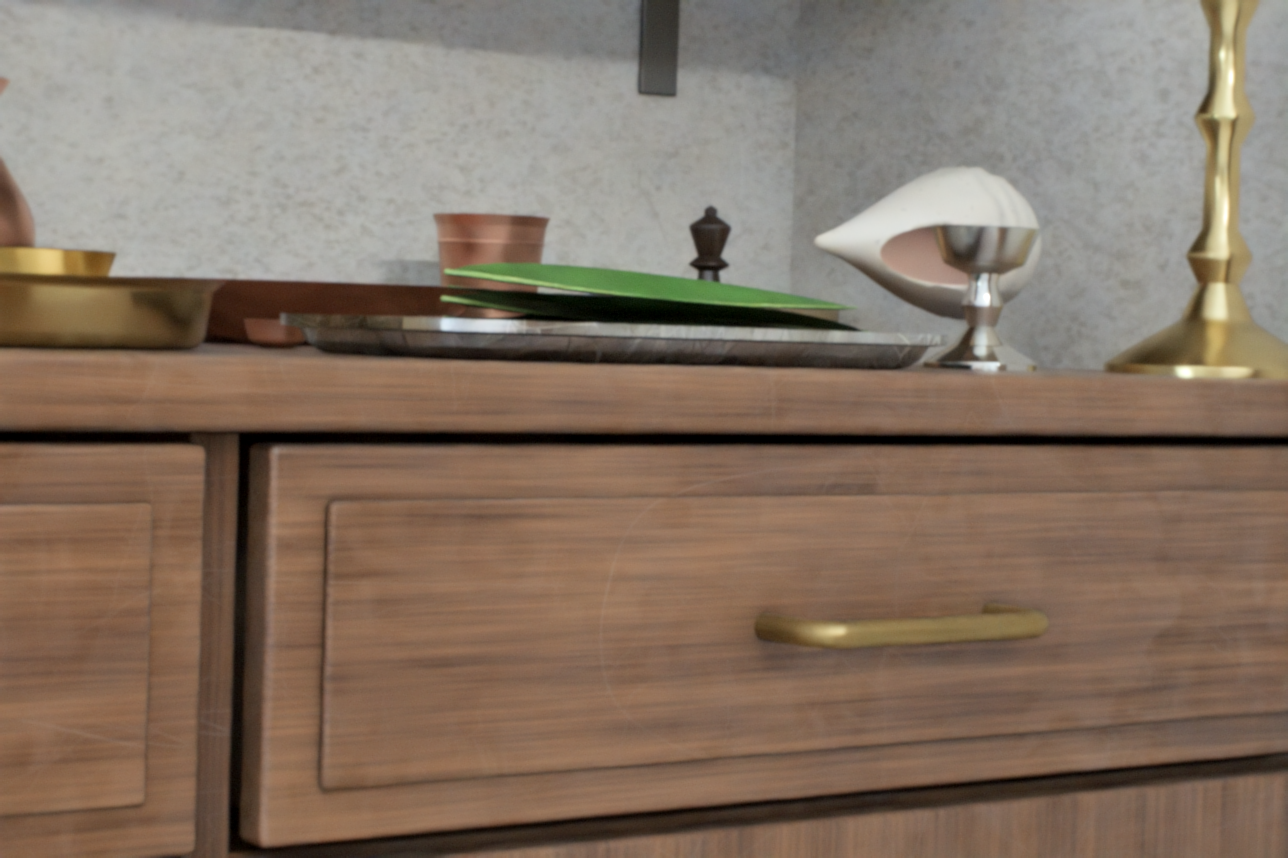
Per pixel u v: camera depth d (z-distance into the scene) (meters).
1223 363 1.166
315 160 1.397
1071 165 1.396
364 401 0.900
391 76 1.420
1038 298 1.415
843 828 1.031
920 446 1.047
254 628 0.893
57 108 1.315
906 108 1.498
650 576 0.969
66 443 0.849
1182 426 1.123
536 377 0.939
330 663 0.897
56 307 0.890
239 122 1.371
